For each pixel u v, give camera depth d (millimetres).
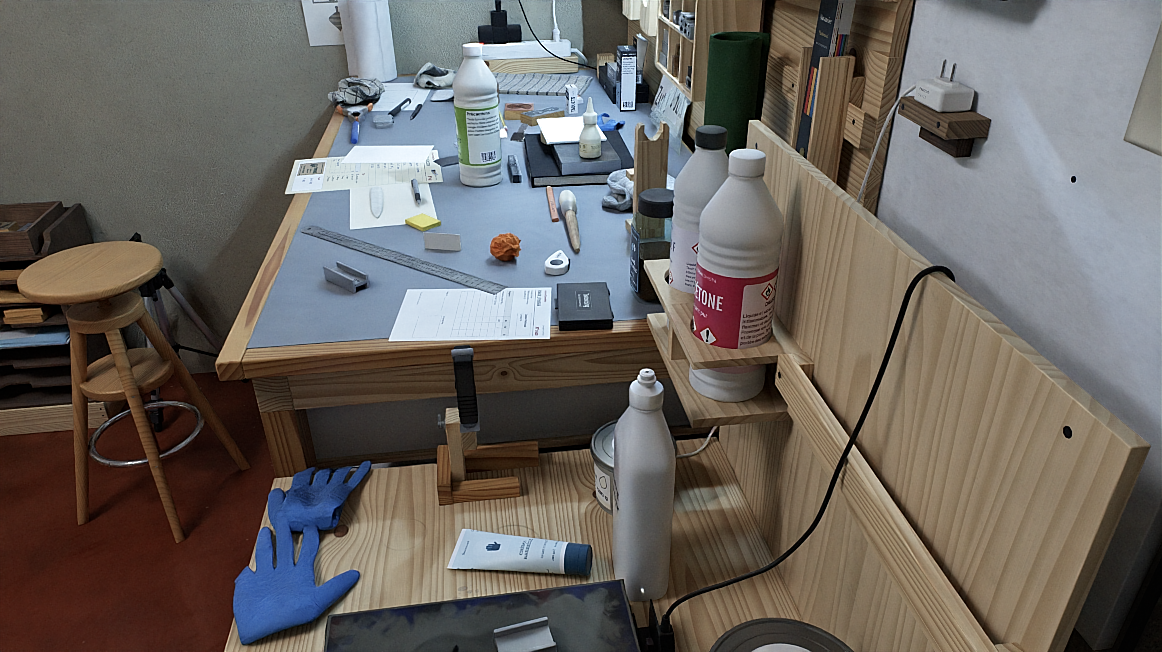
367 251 1301
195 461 2402
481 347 1056
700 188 889
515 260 1271
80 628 1877
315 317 1114
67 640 1848
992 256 819
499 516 1030
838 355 747
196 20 2282
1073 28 687
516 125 1929
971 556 559
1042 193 740
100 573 2023
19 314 2345
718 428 1290
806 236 799
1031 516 492
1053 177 724
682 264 940
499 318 1108
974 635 519
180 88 2363
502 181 1589
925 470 610
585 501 1054
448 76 2246
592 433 1265
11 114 2333
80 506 2150
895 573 606
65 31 2249
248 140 2462
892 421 655
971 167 842
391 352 1041
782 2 1250
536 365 1115
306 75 2394
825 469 766
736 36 1227
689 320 887
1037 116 739
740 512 1034
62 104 2339
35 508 2230
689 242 921
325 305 1145
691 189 894
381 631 822
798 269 826
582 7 2411
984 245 831
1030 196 756
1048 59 719
